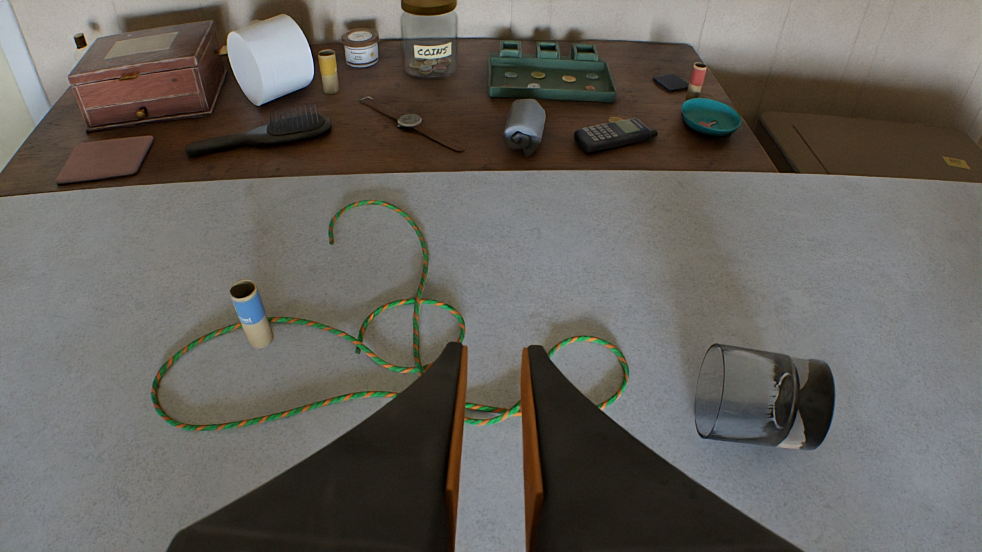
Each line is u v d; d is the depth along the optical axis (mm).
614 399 559
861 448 527
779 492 499
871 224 758
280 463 508
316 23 1169
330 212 735
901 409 557
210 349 588
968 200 816
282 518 82
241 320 563
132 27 1123
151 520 463
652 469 97
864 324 635
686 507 88
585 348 605
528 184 783
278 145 931
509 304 642
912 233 751
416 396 117
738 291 664
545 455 102
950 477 502
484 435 535
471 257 688
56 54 1136
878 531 469
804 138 1223
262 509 84
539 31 1218
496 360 592
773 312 644
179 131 961
